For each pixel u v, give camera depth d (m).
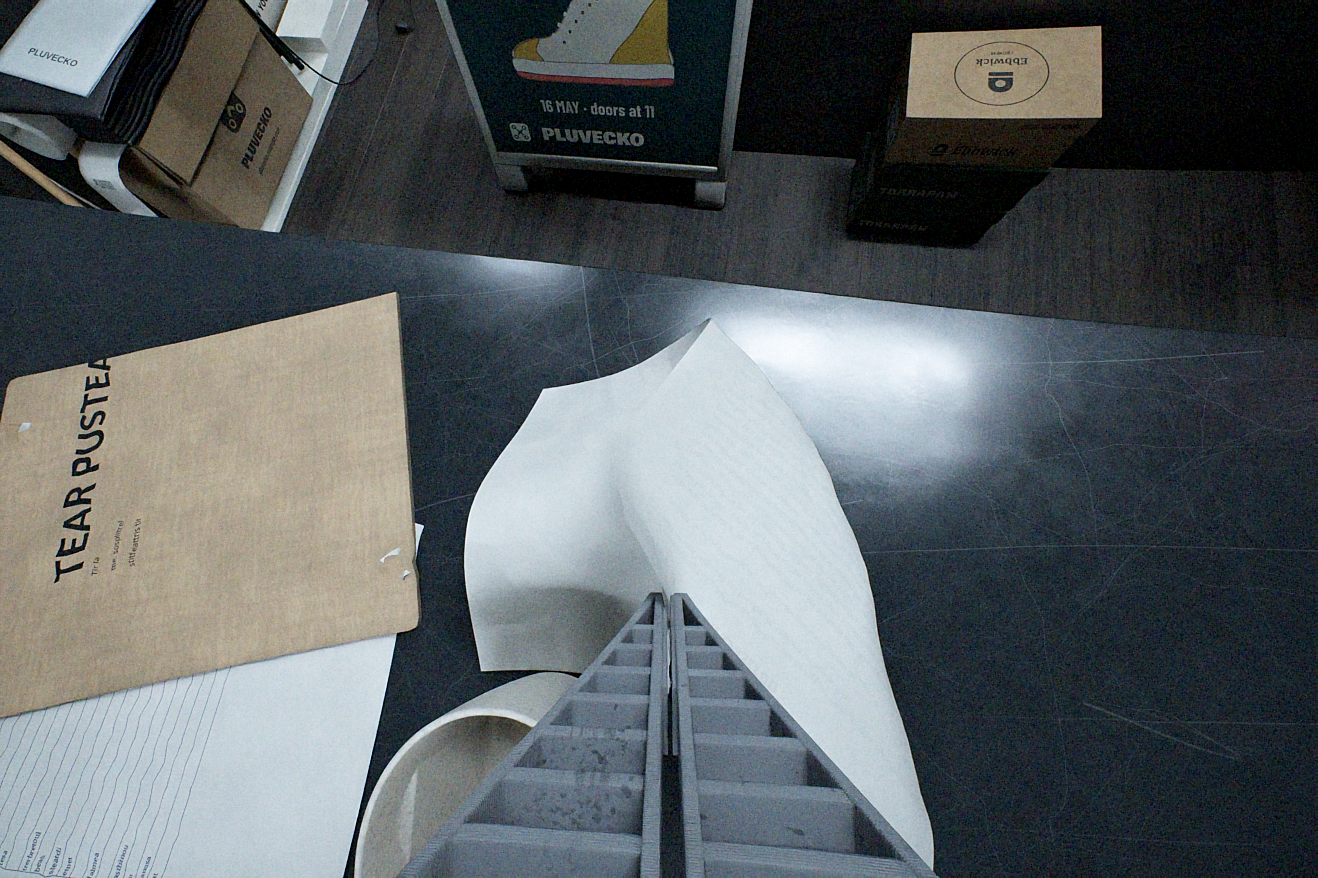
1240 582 0.251
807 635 0.190
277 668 0.294
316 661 0.292
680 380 0.209
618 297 0.333
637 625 0.133
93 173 1.292
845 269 1.441
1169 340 0.284
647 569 0.227
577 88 1.280
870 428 0.291
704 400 0.208
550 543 0.224
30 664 0.309
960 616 0.260
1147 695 0.244
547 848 0.067
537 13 1.144
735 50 1.122
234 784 0.280
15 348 0.382
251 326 0.357
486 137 1.471
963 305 1.372
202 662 0.296
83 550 0.325
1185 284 1.317
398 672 0.287
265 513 0.317
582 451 0.253
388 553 0.301
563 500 0.230
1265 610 0.248
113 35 1.217
